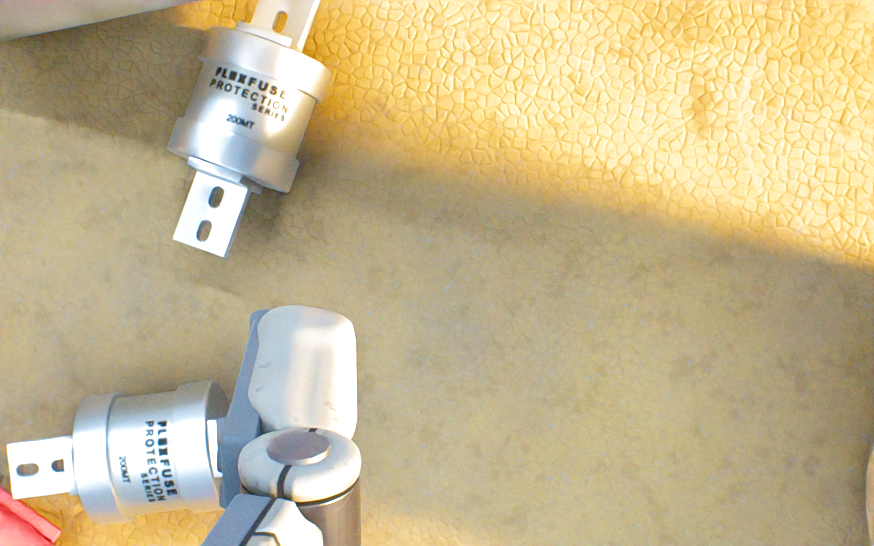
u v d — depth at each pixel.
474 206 0.310
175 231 0.296
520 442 0.306
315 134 0.312
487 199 0.309
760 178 0.306
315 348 0.154
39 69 0.316
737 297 0.305
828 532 0.302
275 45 0.285
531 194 0.309
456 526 0.306
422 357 0.308
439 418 0.308
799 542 0.302
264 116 0.286
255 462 0.127
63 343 0.313
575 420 0.306
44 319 0.314
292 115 0.291
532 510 0.306
